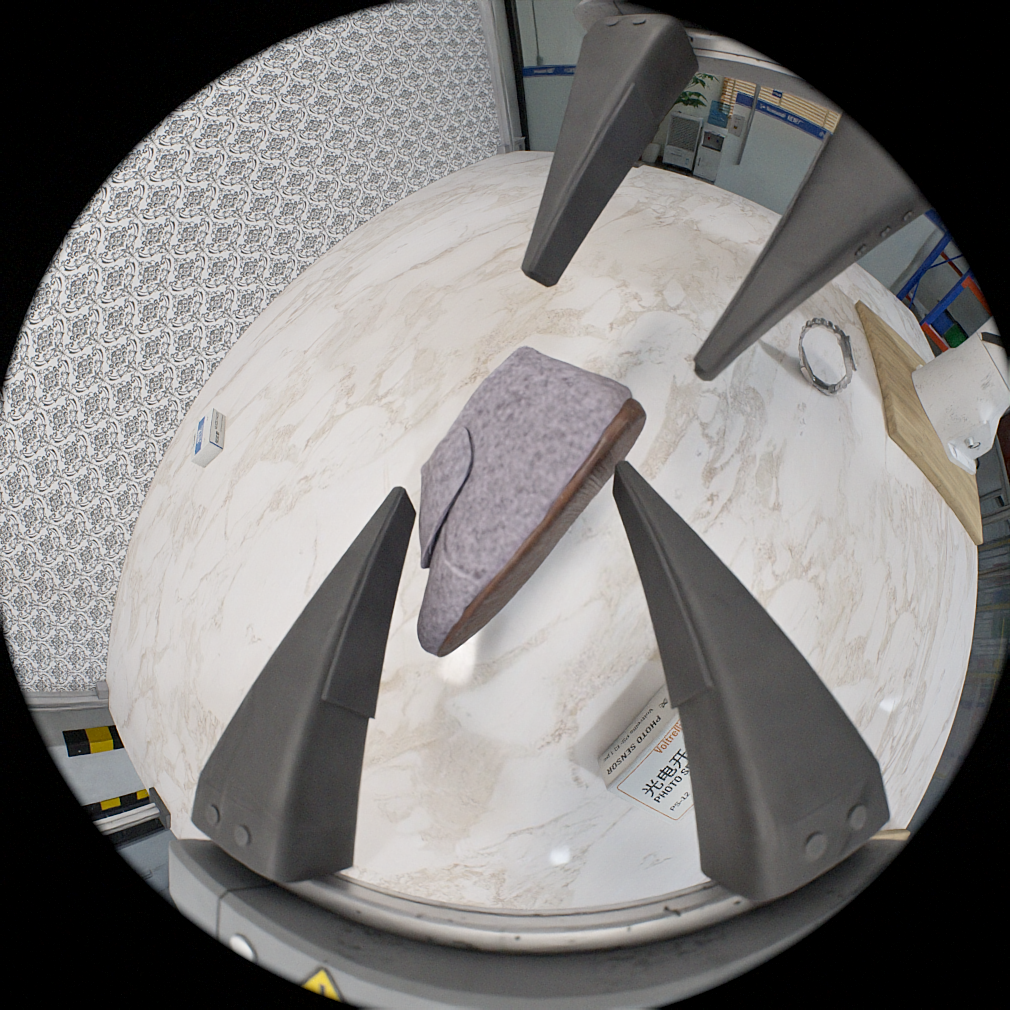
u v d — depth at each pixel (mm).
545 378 88
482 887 119
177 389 278
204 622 206
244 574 214
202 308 252
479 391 96
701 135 1609
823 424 190
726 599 51
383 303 289
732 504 184
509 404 91
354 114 199
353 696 56
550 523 87
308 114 149
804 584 159
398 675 179
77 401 122
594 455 79
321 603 65
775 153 587
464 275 285
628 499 85
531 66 658
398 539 93
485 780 152
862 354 206
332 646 56
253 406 274
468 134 392
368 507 215
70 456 132
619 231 294
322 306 312
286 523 221
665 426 206
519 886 118
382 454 226
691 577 57
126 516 250
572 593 182
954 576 108
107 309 113
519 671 172
